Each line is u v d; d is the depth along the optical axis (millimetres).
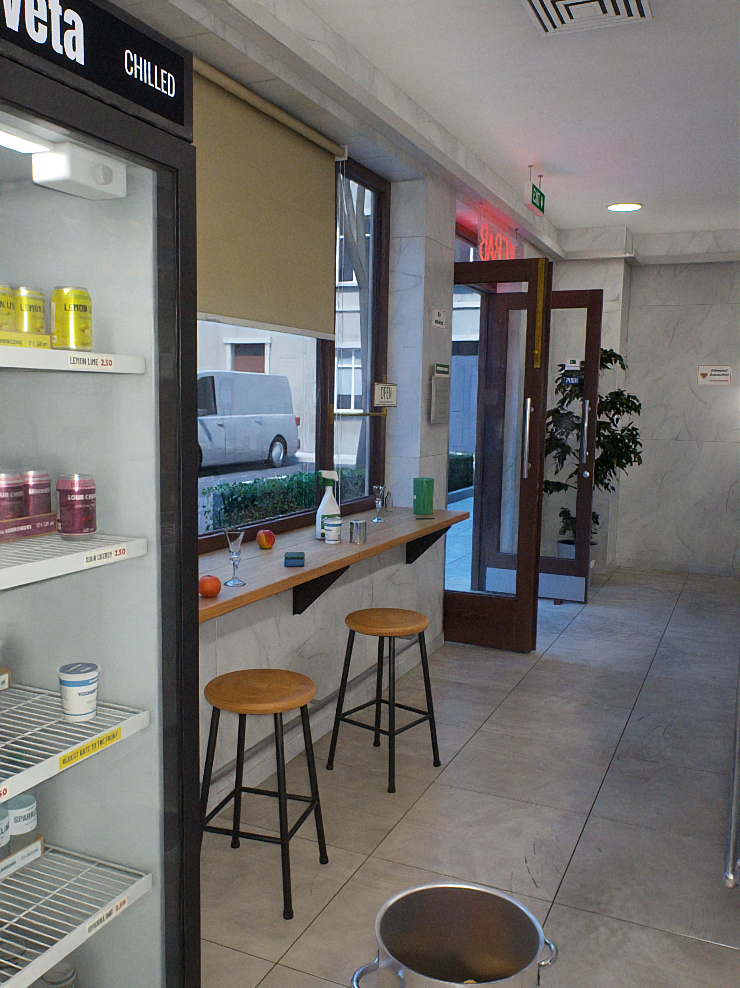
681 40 3256
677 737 3595
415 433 4356
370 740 3502
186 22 2484
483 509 6219
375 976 2072
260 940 2200
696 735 3621
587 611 5737
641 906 2381
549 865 2583
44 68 1168
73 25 1209
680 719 3802
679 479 7092
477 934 1908
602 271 6757
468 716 3789
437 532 4200
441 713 3819
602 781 3169
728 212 6142
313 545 3219
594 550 6424
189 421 1514
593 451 5792
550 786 3114
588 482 5828
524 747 3461
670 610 5809
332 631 3570
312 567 2801
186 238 1471
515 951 1847
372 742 3482
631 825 2837
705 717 3831
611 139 4495
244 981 2045
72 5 1205
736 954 2181
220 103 2887
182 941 1612
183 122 1447
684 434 7039
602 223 6600
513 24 3146
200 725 2734
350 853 2630
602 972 2102
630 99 3898
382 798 2995
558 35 3233
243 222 3053
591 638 5084
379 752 3385
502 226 5424
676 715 3849
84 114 1235
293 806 2924
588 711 3878
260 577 2631
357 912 2328
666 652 4824
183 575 1529
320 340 3768
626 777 3201
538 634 5147
